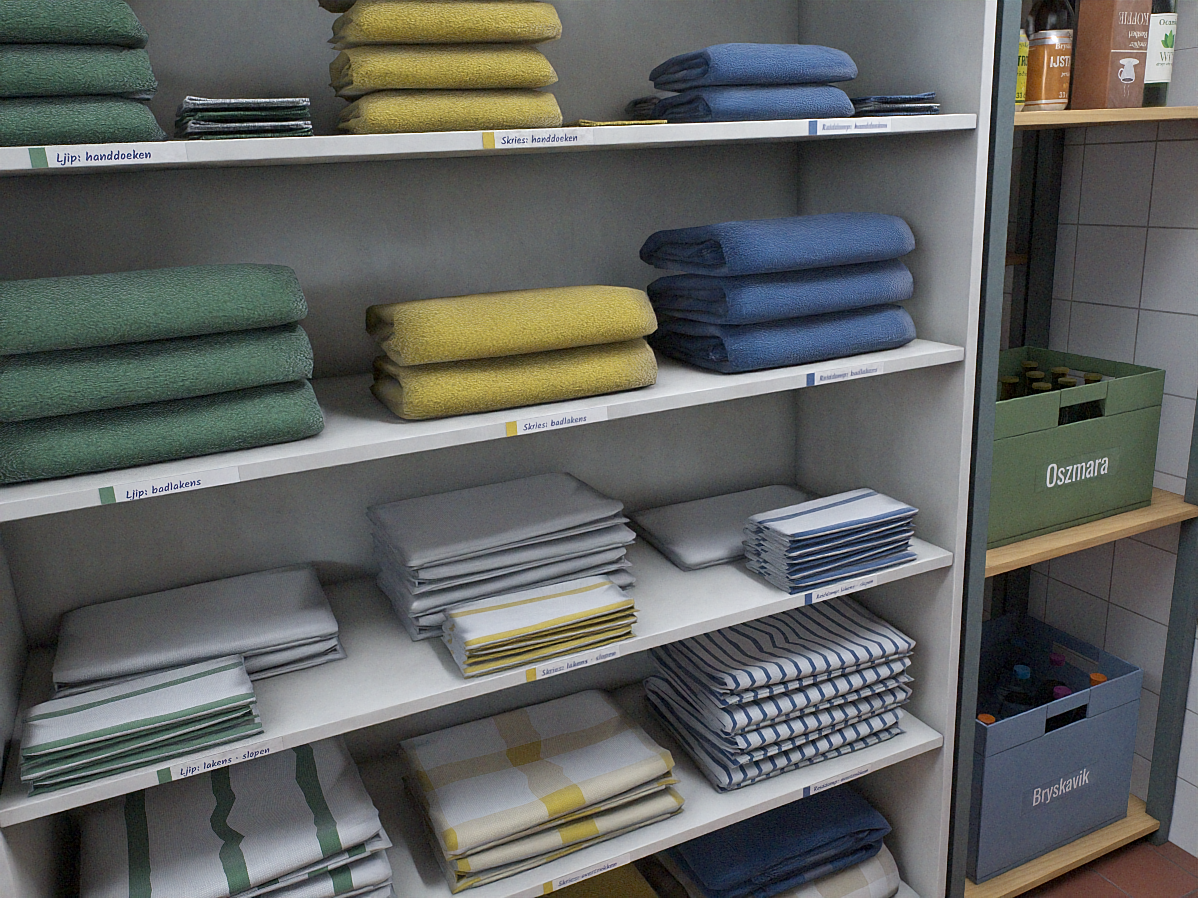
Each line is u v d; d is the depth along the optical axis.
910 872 1.735
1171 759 1.898
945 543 1.518
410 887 1.316
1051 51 1.448
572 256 1.555
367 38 1.025
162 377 1.005
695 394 1.235
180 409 1.043
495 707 1.689
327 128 1.354
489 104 1.087
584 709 1.577
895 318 1.411
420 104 1.059
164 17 1.240
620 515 1.423
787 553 1.375
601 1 1.478
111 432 1.003
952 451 1.471
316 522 1.477
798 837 1.639
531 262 1.528
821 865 1.649
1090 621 2.051
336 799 1.309
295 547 1.472
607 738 1.506
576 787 1.366
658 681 1.648
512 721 1.552
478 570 1.322
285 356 1.065
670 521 1.639
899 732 1.598
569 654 1.253
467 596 1.320
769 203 1.689
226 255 1.337
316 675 1.233
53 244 1.246
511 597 1.311
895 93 1.456
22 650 1.295
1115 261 1.861
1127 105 1.501
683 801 1.426
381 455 1.078
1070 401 1.608
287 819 1.279
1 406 0.947
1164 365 1.806
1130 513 1.734
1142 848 1.949
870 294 1.378
